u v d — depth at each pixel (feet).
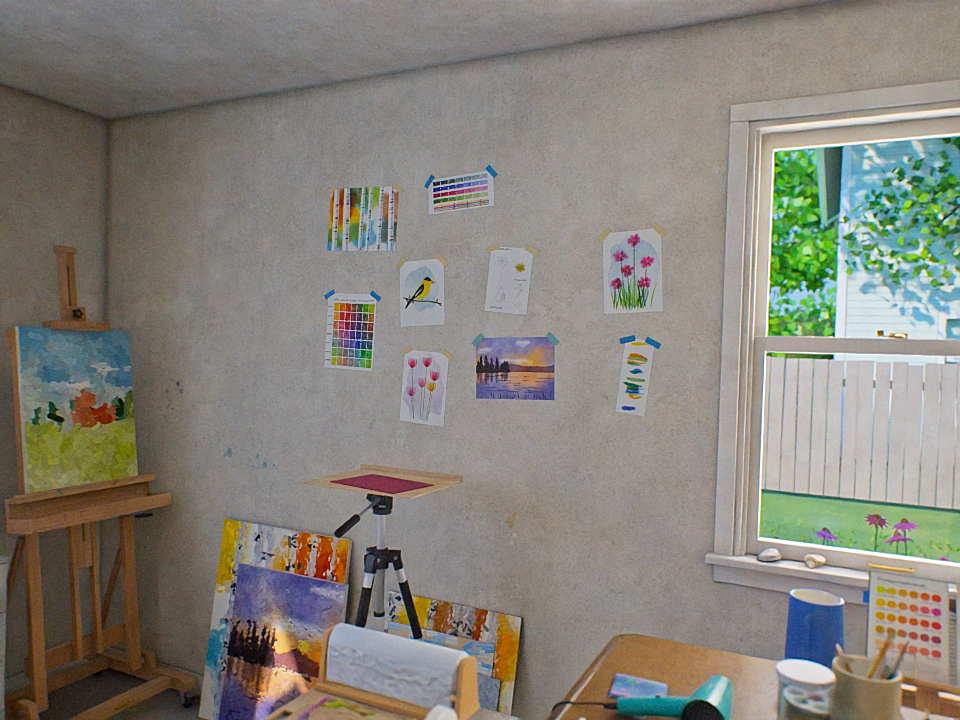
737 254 6.817
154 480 10.273
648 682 5.059
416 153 8.386
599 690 5.019
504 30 7.269
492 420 7.971
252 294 9.473
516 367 7.841
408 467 8.442
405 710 4.704
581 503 7.529
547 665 7.697
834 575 6.369
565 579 7.607
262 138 9.393
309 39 7.628
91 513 8.798
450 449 8.200
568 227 7.584
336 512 8.892
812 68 6.570
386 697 4.857
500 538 7.932
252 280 9.473
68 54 8.236
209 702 9.291
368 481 7.142
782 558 6.790
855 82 6.420
